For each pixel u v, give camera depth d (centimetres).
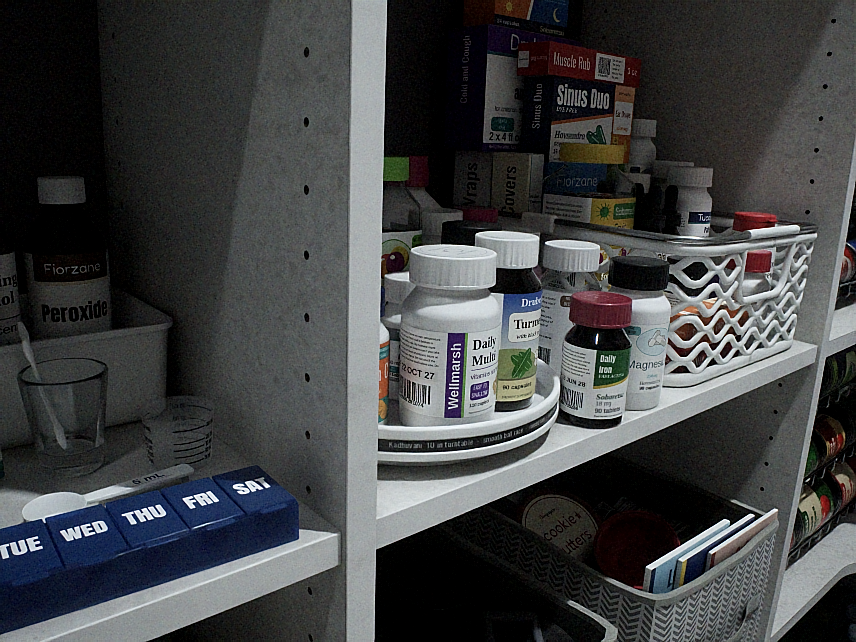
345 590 41.0
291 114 34.9
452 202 81.0
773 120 75.3
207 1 40.3
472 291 42.9
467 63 71.9
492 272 43.3
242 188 39.9
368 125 31.9
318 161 33.6
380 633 60.4
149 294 53.9
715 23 78.5
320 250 34.5
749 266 67.7
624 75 77.3
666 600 62.1
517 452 46.7
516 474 45.0
